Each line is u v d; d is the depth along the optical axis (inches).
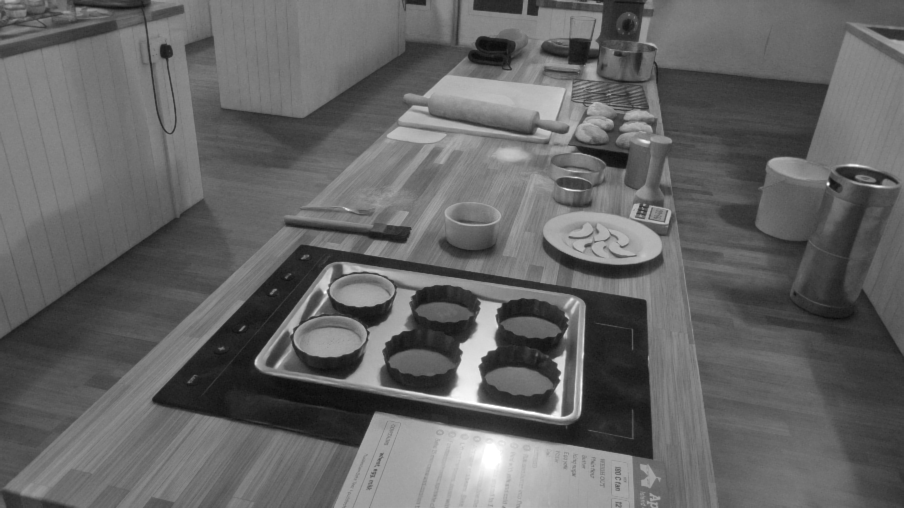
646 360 32.67
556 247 41.42
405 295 36.60
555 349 32.97
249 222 125.68
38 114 91.02
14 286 91.51
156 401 28.31
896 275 104.60
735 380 91.55
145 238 117.92
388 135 60.60
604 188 52.45
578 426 28.30
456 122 63.84
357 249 41.38
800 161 134.92
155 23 111.53
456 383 30.27
